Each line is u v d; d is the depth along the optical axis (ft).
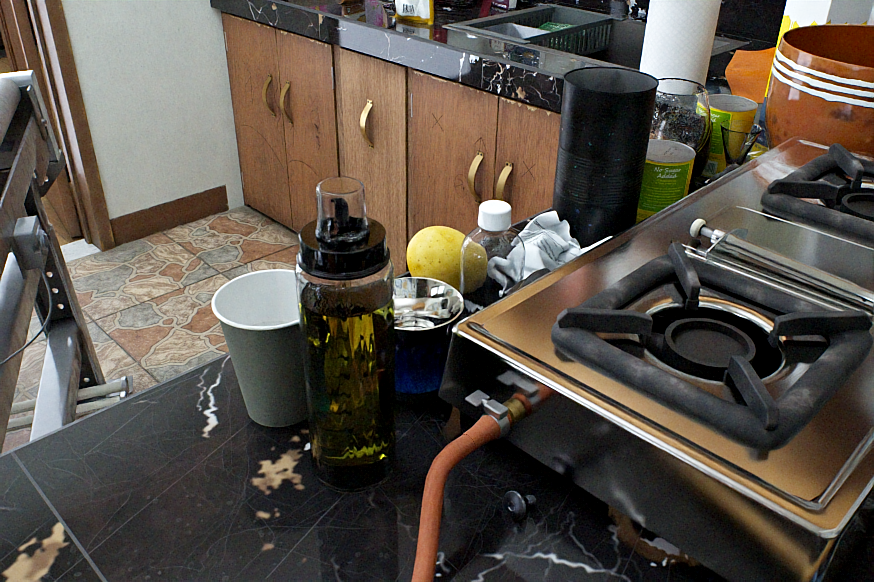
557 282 2.178
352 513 1.876
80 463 2.009
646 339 1.940
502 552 1.782
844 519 1.433
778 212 2.596
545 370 1.809
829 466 1.564
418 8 6.451
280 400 2.078
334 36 6.791
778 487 1.512
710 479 1.537
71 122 7.570
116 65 7.664
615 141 2.720
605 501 1.776
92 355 5.893
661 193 3.037
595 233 2.905
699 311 2.682
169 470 1.992
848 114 3.116
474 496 1.929
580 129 2.742
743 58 5.607
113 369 6.527
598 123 2.696
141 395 2.249
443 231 2.630
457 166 6.356
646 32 4.776
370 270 1.640
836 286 2.113
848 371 1.813
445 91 6.153
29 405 5.771
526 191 5.899
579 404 1.723
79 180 8.003
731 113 3.529
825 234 2.459
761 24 6.230
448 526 1.846
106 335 6.954
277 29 7.521
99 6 7.345
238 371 2.059
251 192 9.047
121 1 7.467
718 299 2.113
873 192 3.103
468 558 1.766
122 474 1.977
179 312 7.295
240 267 8.046
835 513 1.444
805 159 3.016
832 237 2.442
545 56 5.605
